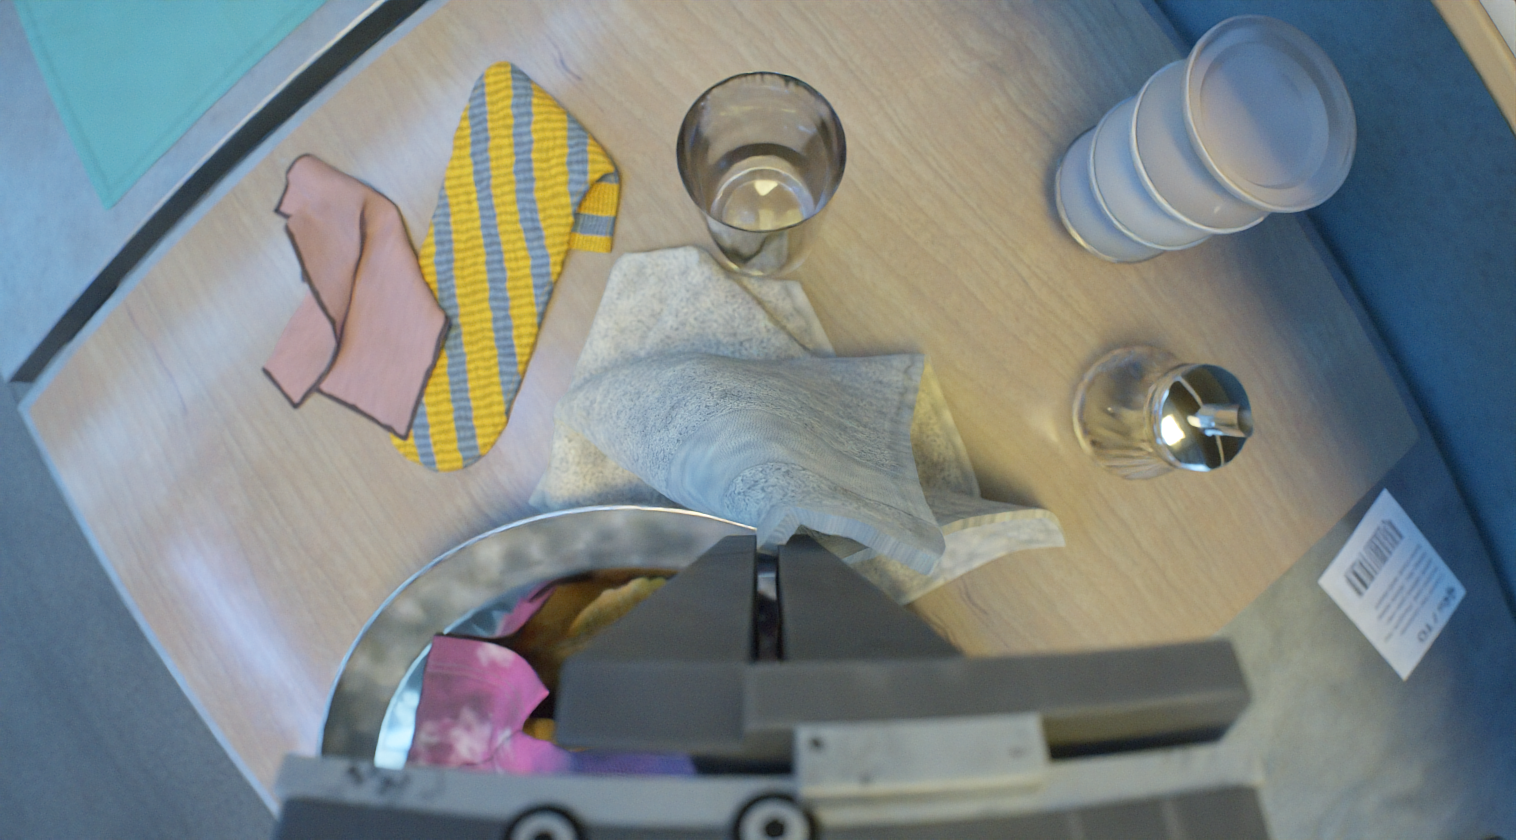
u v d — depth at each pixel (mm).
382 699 403
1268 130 283
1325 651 464
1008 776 71
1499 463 431
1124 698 76
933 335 461
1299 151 283
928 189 459
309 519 470
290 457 469
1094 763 76
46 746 1311
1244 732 467
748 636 96
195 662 475
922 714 76
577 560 399
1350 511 462
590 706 83
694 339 431
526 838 71
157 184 469
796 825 72
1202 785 73
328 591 471
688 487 234
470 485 468
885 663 81
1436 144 345
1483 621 462
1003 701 77
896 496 208
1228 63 283
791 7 457
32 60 469
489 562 397
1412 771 466
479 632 409
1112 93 455
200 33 465
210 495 471
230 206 466
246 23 465
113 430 472
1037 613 464
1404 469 460
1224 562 461
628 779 77
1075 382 460
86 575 1297
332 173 453
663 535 395
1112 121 357
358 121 463
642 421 295
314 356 465
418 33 461
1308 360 457
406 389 458
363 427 468
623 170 461
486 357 461
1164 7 480
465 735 423
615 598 412
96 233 471
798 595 119
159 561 473
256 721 475
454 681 413
